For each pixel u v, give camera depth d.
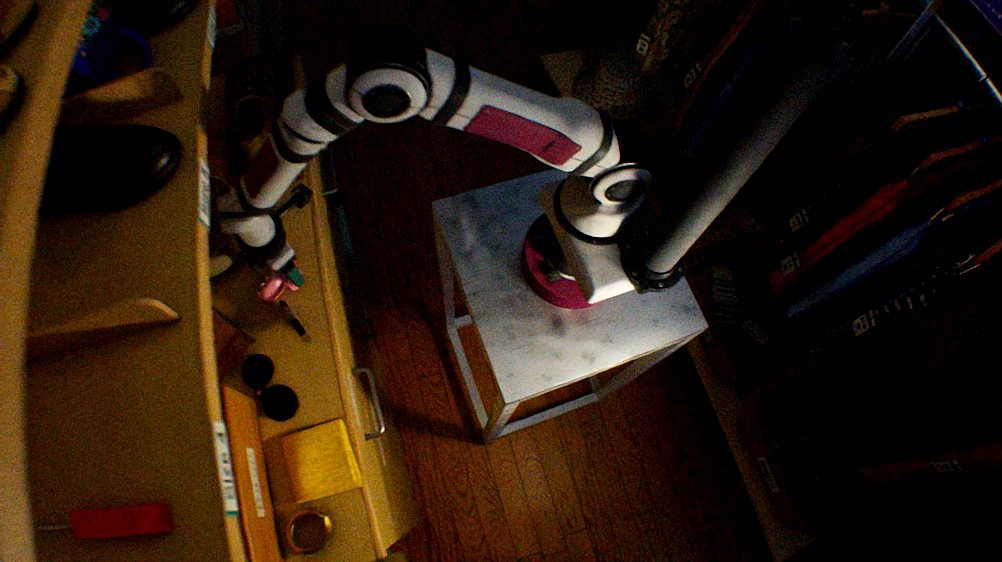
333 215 1.401
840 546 1.085
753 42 0.781
